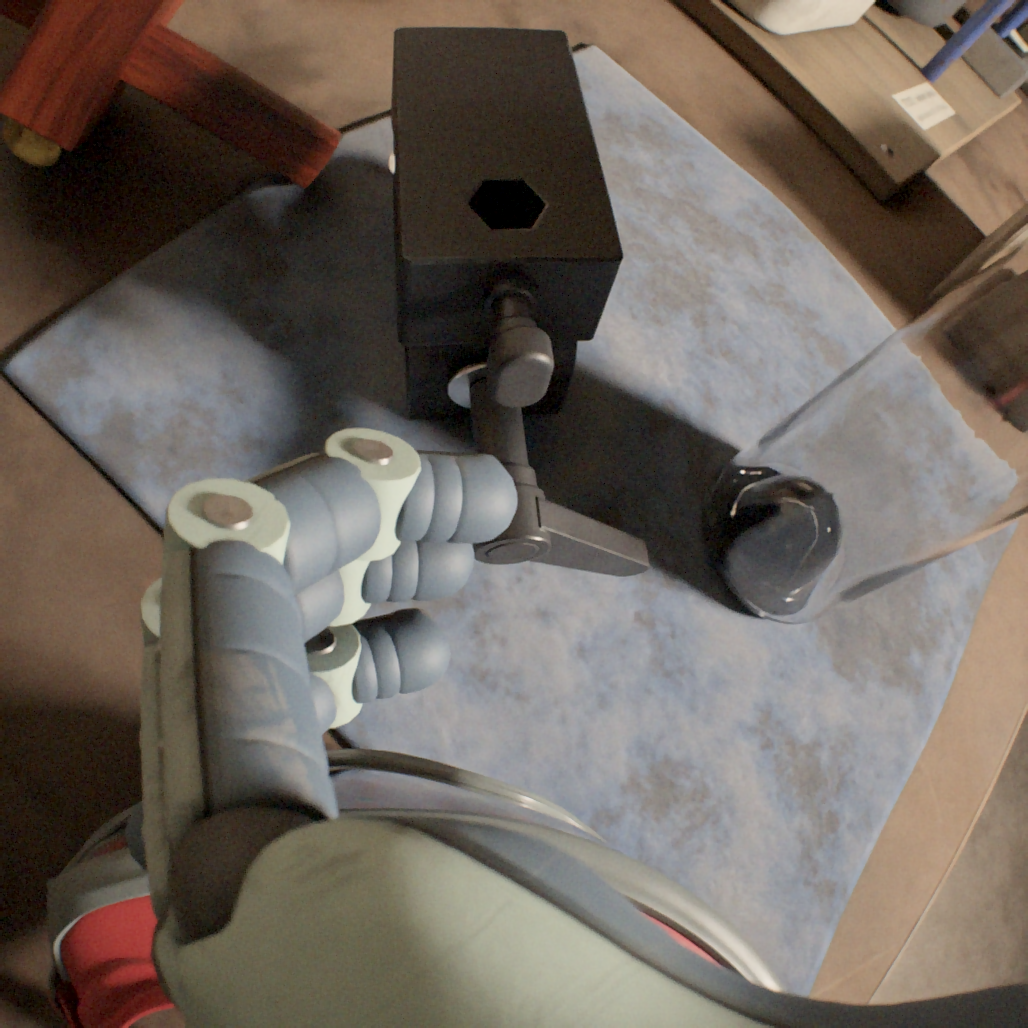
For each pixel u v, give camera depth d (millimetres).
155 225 234
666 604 251
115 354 212
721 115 379
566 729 222
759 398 302
